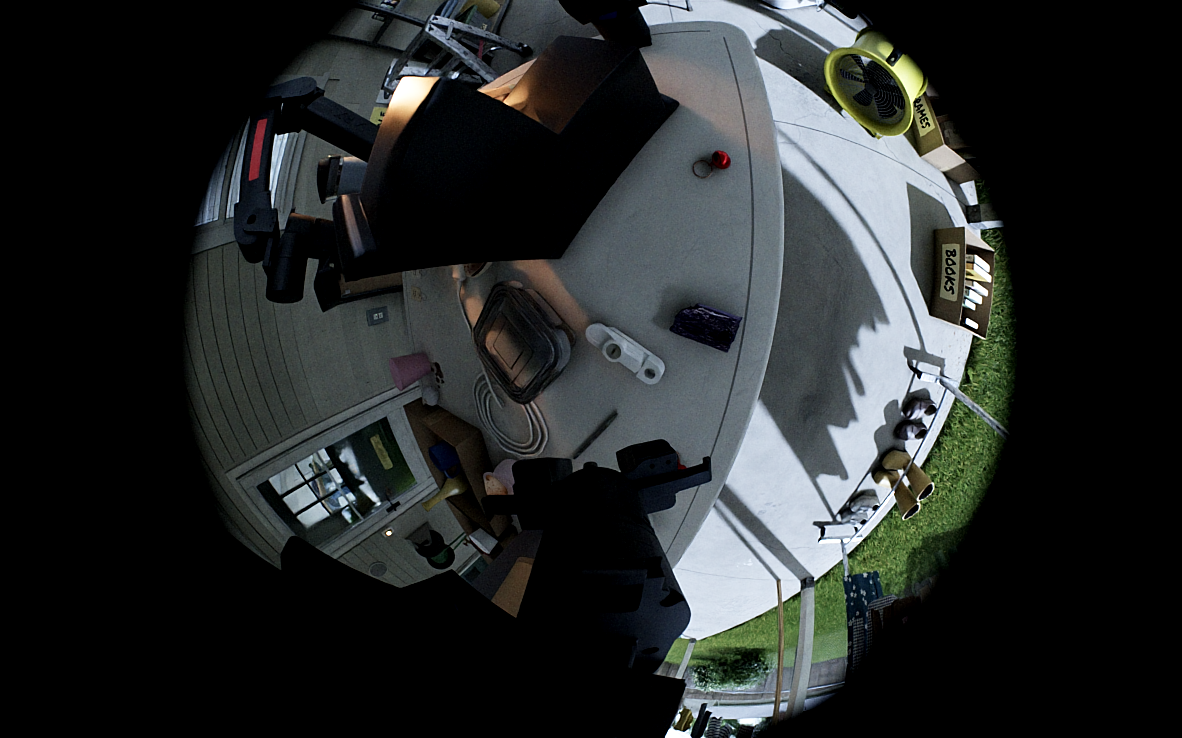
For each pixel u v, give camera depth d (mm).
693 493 293
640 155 211
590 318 290
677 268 232
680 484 150
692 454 279
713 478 274
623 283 261
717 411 252
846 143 395
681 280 234
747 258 199
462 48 420
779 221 173
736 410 241
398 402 1355
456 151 89
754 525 1022
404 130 64
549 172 157
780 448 880
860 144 354
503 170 125
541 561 64
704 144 179
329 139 125
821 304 680
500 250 189
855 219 505
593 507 94
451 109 66
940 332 329
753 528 1029
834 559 753
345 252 84
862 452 657
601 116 135
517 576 186
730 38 100
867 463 641
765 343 211
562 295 298
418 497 1475
